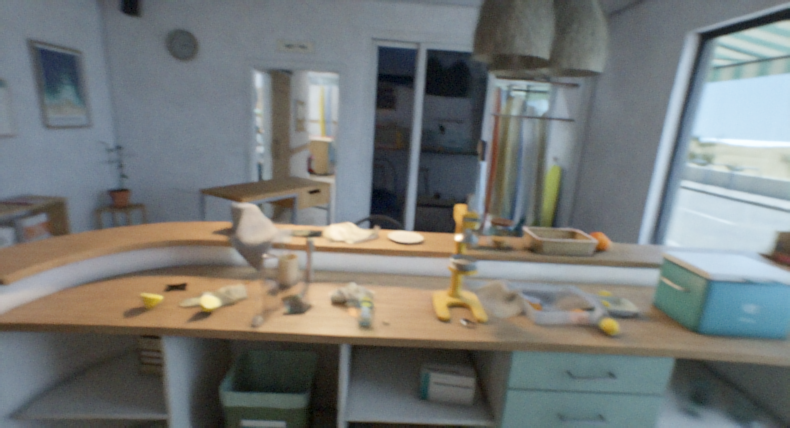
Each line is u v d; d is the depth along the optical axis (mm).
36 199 3240
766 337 1508
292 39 4269
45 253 1484
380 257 1868
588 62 2361
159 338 1605
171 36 4213
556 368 1406
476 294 1709
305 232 1897
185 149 4521
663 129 3338
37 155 3493
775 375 1652
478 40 2383
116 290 1542
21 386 1445
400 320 1460
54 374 1552
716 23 2890
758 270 1517
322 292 1644
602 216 4170
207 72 4327
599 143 4302
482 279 1888
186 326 1325
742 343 1462
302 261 1863
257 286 1658
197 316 1392
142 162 4544
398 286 1751
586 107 4525
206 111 4426
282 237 1830
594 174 4370
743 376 1780
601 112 4294
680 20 3230
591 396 1439
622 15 4013
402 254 1793
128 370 1657
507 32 2222
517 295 1613
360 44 4299
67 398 1493
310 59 4323
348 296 1563
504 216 5317
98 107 4181
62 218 3463
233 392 1496
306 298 1582
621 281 1932
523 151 4950
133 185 4605
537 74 2810
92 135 4117
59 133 3707
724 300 1467
